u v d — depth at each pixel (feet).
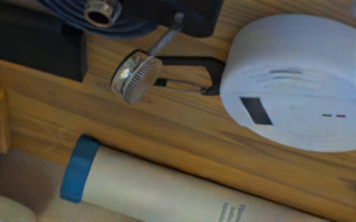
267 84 1.489
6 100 2.168
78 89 2.016
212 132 2.013
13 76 2.058
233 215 2.194
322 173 2.037
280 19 1.452
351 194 2.101
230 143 2.039
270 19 1.467
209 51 1.665
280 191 2.225
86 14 1.010
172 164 2.279
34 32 1.720
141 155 2.286
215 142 2.061
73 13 1.487
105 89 1.971
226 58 1.670
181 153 2.189
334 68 1.384
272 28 1.452
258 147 2.012
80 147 2.202
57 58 1.799
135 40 1.713
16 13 1.698
